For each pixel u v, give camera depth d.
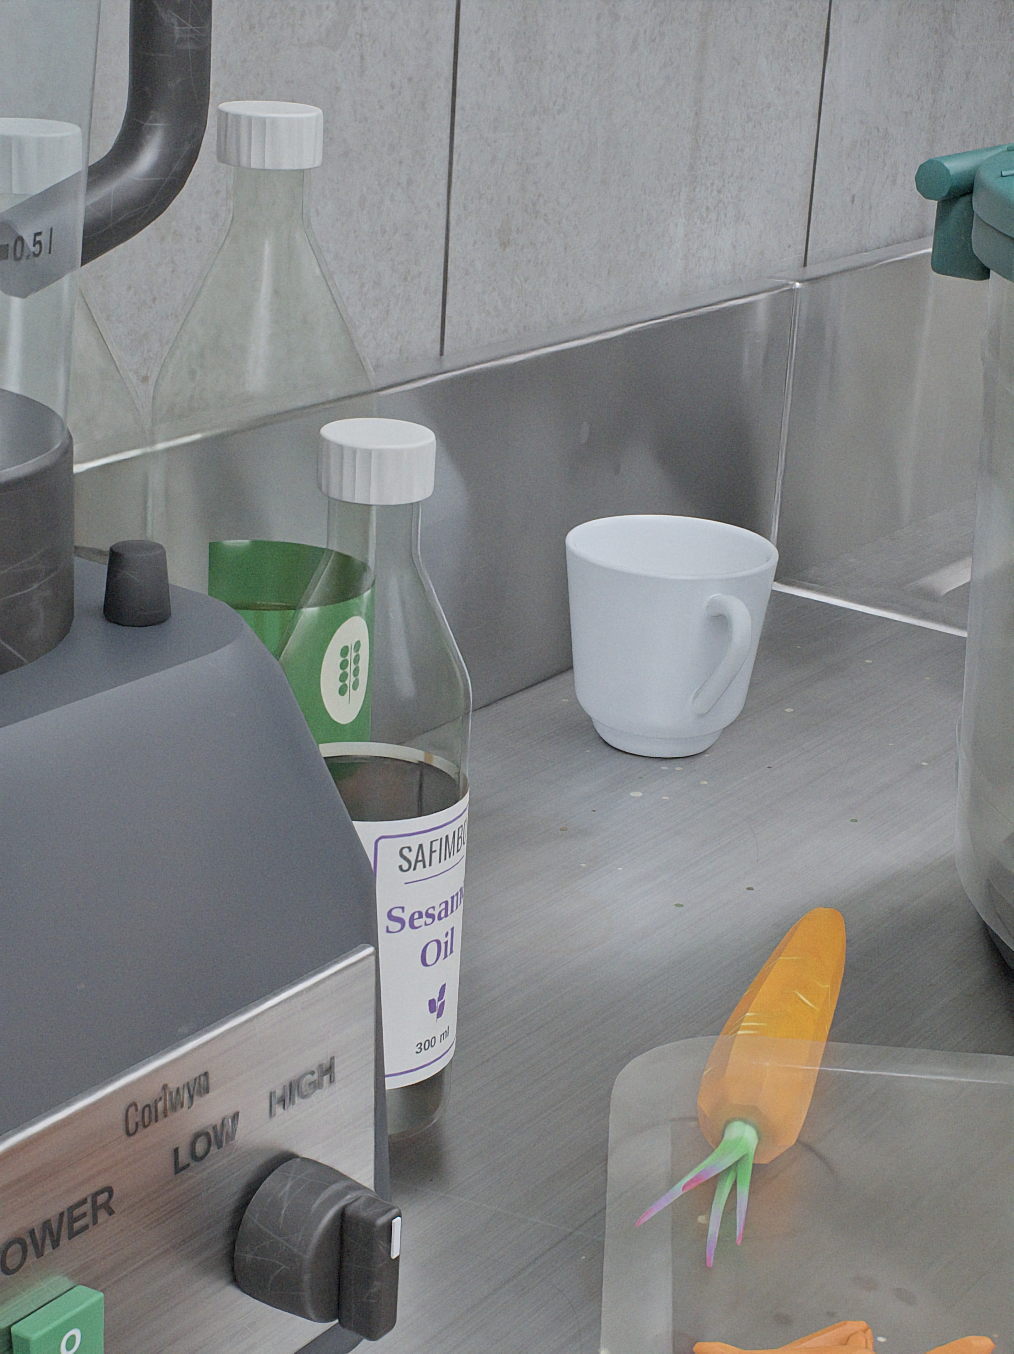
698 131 1.130
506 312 1.039
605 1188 0.700
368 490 0.660
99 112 0.821
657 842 0.931
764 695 1.089
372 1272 0.533
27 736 0.488
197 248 0.875
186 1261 0.528
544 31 1.014
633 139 1.087
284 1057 0.542
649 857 0.918
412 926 0.691
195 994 0.518
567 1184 0.701
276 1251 0.533
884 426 1.305
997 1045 0.794
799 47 1.187
